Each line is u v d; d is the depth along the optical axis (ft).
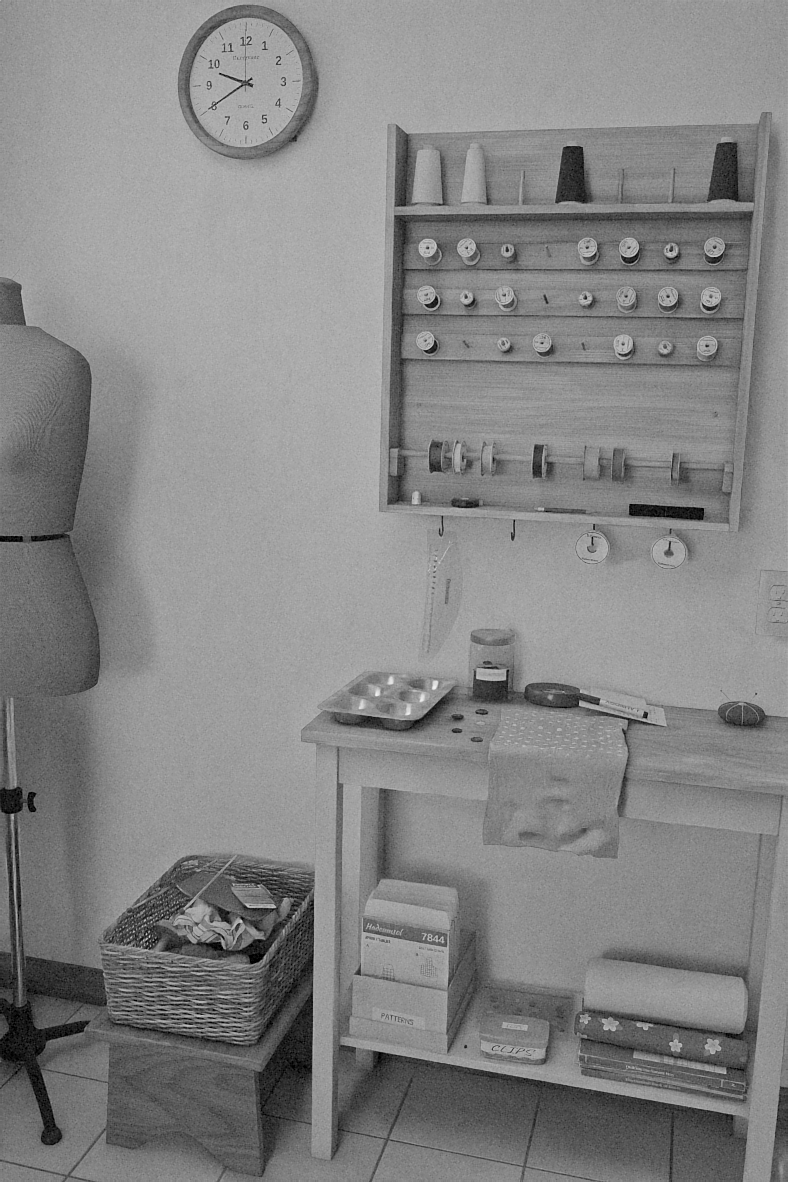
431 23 6.213
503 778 5.621
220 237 6.740
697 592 6.369
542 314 6.268
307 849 7.296
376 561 6.835
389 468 6.459
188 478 7.065
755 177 5.769
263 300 6.738
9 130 6.976
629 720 6.201
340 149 6.463
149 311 6.940
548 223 6.213
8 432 5.993
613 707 6.199
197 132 6.536
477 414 6.498
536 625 6.645
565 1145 6.572
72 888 7.828
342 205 6.516
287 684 7.131
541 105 6.137
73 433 6.203
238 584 7.100
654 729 6.049
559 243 6.178
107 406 7.125
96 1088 6.985
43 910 7.925
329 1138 6.362
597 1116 6.842
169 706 7.379
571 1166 6.395
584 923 6.887
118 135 6.797
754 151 5.879
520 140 6.176
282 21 6.293
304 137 6.506
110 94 6.766
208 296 6.824
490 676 6.414
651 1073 5.966
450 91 6.249
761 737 5.956
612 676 6.579
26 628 6.260
